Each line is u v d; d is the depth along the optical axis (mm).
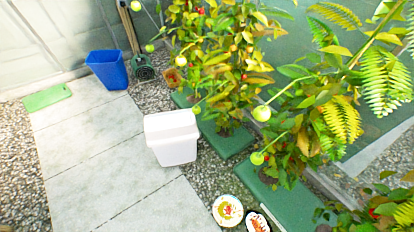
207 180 1507
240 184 1488
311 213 1276
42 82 2081
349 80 561
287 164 942
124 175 1527
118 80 1988
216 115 1391
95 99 2037
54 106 1974
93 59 1926
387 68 482
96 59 1967
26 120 1865
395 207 621
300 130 809
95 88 2141
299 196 1342
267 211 1324
